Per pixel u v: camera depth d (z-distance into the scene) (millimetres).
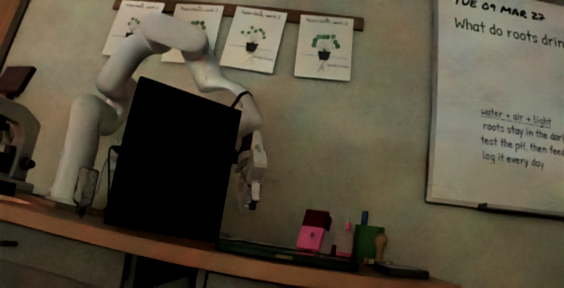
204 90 1042
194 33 973
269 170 1344
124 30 1502
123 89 1019
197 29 982
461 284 1219
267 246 758
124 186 716
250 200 974
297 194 1319
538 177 1293
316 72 1423
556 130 1339
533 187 1284
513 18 1472
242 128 1019
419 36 1470
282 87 1426
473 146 1332
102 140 1390
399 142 1358
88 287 1145
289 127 1384
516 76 1401
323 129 1378
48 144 1393
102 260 585
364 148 1356
